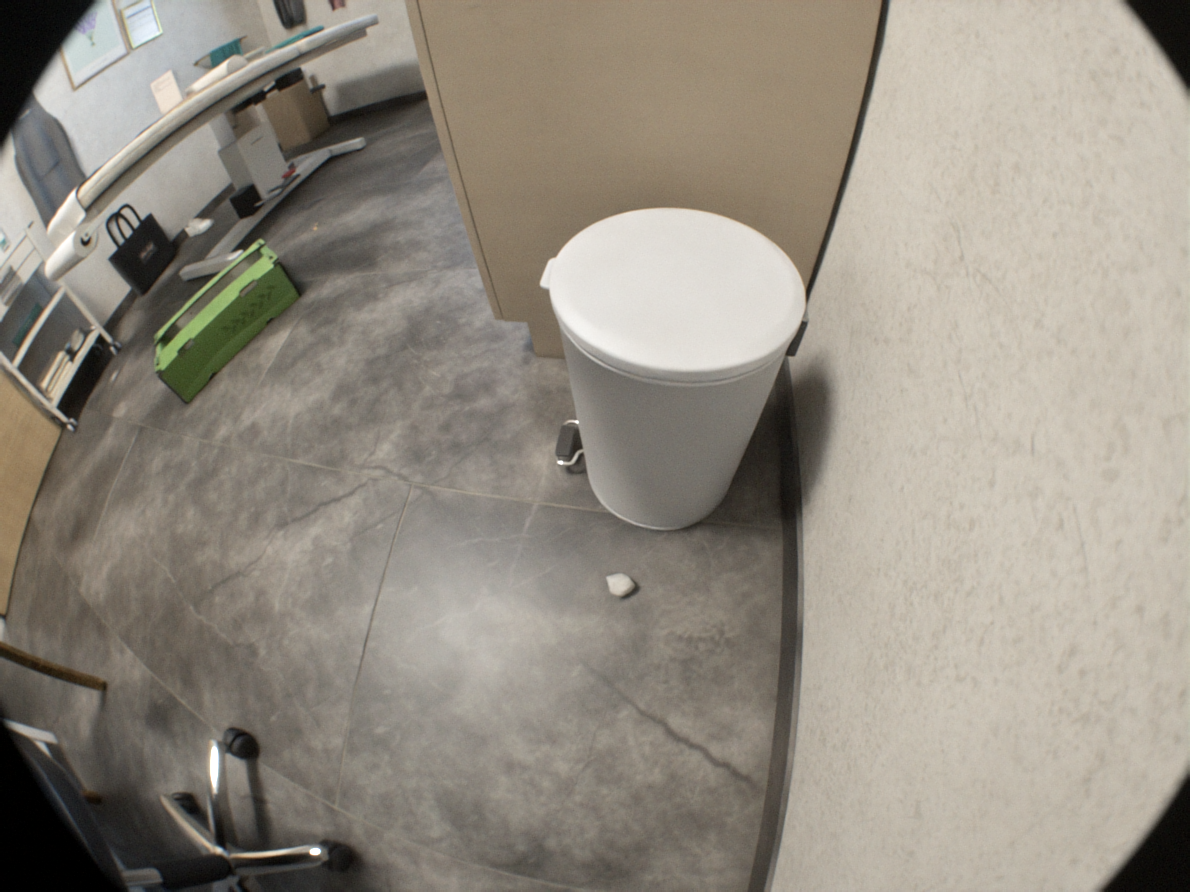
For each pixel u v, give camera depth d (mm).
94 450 833
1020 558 173
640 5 317
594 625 602
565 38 359
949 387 271
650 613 608
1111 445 113
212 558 653
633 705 538
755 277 388
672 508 596
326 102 2133
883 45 289
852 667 357
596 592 629
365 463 761
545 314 765
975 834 116
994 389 215
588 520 690
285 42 1036
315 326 990
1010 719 139
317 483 742
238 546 669
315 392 866
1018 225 175
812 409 607
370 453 773
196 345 843
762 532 663
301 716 509
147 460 794
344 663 565
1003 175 178
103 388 1008
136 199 1173
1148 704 52
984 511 216
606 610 614
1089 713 85
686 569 640
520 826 441
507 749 506
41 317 635
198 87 812
